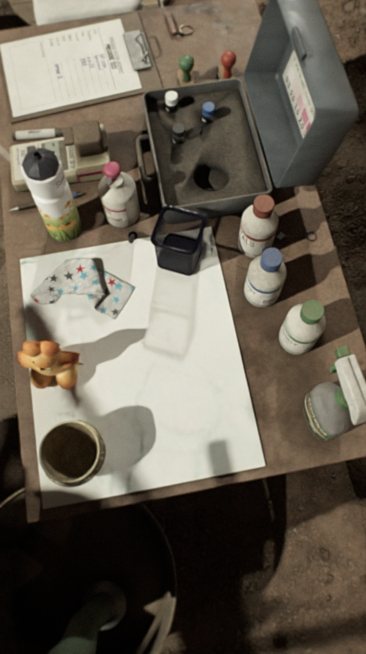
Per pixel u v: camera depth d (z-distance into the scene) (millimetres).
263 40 979
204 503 1563
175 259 921
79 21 1193
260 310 958
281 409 898
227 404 897
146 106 1065
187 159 1021
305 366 923
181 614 1462
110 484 852
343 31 1703
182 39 1175
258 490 1576
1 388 1675
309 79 810
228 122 1051
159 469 860
